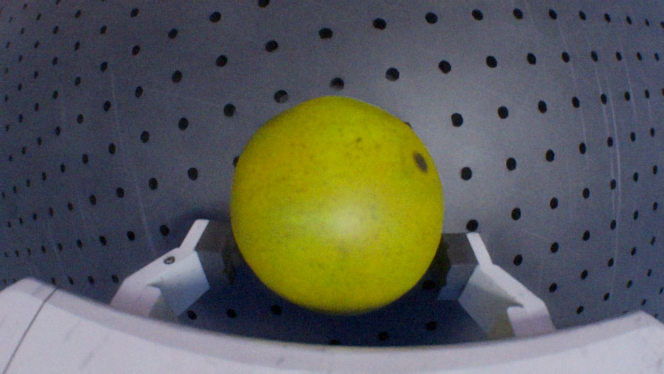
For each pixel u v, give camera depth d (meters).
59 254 0.151
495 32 0.119
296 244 0.066
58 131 0.144
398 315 0.137
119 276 0.148
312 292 0.069
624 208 0.121
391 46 0.124
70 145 0.141
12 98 0.143
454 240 0.091
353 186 0.065
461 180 0.128
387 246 0.066
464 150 0.127
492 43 0.120
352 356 0.051
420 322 0.137
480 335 0.136
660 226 0.119
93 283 0.152
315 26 0.125
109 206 0.143
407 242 0.068
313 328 0.141
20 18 0.136
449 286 0.087
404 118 0.127
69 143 0.141
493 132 0.125
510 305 0.069
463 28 0.120
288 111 0.081
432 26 0.121
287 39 0.127
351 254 0.064
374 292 0.070
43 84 0.139
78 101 0.138
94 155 0.140
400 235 0.067
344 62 0.126
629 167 0.119
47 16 0.134
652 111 0.113
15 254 0.158
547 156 0.129
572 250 0.127
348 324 0.139
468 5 0.118
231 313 0.148
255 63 0.129
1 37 0.139
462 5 0.119
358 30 0.124
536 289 0.131
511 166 0.130
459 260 0.083
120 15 0.131
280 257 0.068
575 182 0.123
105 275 0.149
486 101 0.123
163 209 0.140
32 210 0.150
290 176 0.066
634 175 0.122
